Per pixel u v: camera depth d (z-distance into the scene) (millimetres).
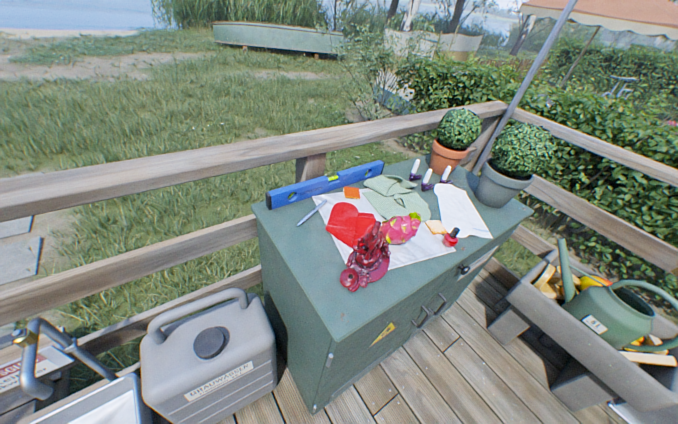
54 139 2937
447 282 851
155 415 939
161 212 2356
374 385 1100
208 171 605
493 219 850
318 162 801
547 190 1263
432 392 1109
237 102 4589
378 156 3623
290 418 982
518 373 1212
